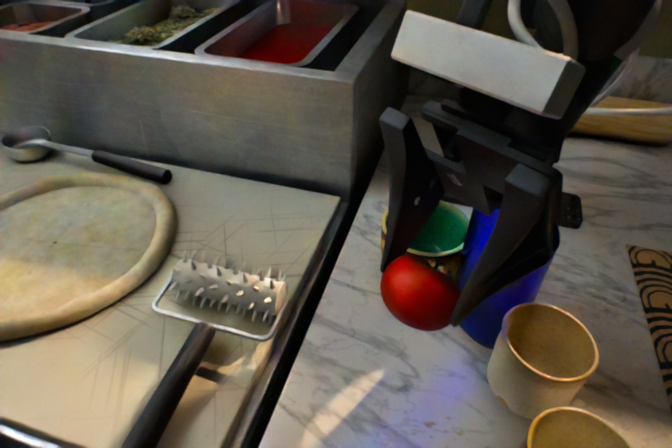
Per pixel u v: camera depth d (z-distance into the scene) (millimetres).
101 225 603
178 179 693
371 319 495
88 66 665
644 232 609
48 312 476
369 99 673
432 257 464
